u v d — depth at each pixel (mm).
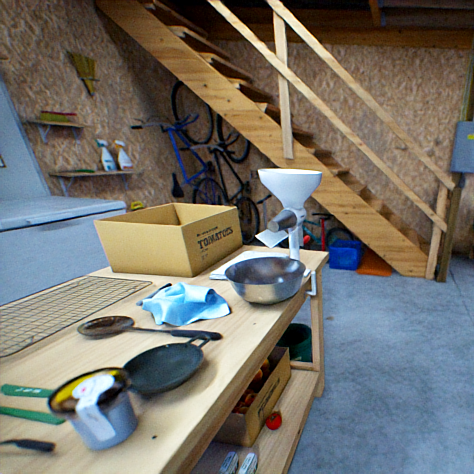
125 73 2898
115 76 2802
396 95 3420
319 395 1635
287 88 2646
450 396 1706
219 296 847
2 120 2033
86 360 614
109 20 2702
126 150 2979
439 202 2953
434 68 3276
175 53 2641
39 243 1741
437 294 2985
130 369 556
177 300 804
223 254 1211
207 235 1090
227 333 731
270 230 869
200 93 2762
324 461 1304
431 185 3814
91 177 2663
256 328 759
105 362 612
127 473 410
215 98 2768
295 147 2890
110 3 2527
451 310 2684
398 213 4010
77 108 2501
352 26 3184
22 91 2135
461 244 4117
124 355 635
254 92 3110
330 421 1501
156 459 430
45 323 726
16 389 530
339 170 3061
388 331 2304
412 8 2987
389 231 3169
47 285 1801
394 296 2887
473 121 3461
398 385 1765
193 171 3969
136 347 662
